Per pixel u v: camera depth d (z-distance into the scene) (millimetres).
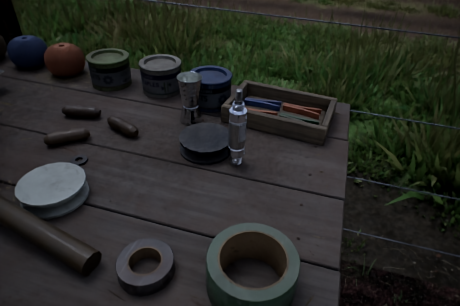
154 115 698
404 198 1653
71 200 489
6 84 780
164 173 557
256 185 542
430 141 1972
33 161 568
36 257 422
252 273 416
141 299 384
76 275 405
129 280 381
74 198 493
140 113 702
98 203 498
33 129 642
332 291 401
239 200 514
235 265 424
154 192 521
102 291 390
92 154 589
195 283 403
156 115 699
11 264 413
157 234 458
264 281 408
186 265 422
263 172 568
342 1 5183
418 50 3415
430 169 1823
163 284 392
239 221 481
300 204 512
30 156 578
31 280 398
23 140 613
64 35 3677
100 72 748
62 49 782
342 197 528
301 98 730
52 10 3744
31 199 462
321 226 480
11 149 591
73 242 405
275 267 418
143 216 482
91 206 499
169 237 455
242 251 424
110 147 608
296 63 2931
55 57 775
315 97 717
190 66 2876
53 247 402
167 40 3221
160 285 389
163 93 750
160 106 728
